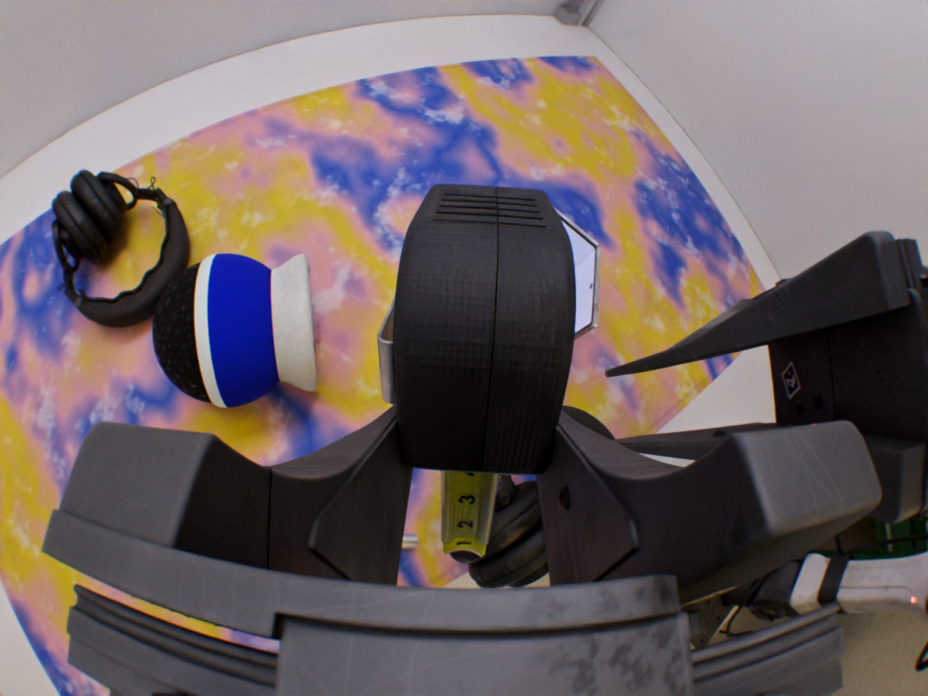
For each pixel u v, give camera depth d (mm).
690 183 657
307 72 508
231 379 289
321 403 402
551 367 96
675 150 676
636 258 560
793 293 101
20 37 186
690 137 708
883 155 375
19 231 331
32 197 346
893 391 76
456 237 99
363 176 481
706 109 641
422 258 96
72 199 288
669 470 67
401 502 121
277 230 435
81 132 388
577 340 496
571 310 94
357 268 448
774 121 533
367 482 85
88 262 360
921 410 63
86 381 332
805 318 98
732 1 453
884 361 80
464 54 599
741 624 942
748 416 550
